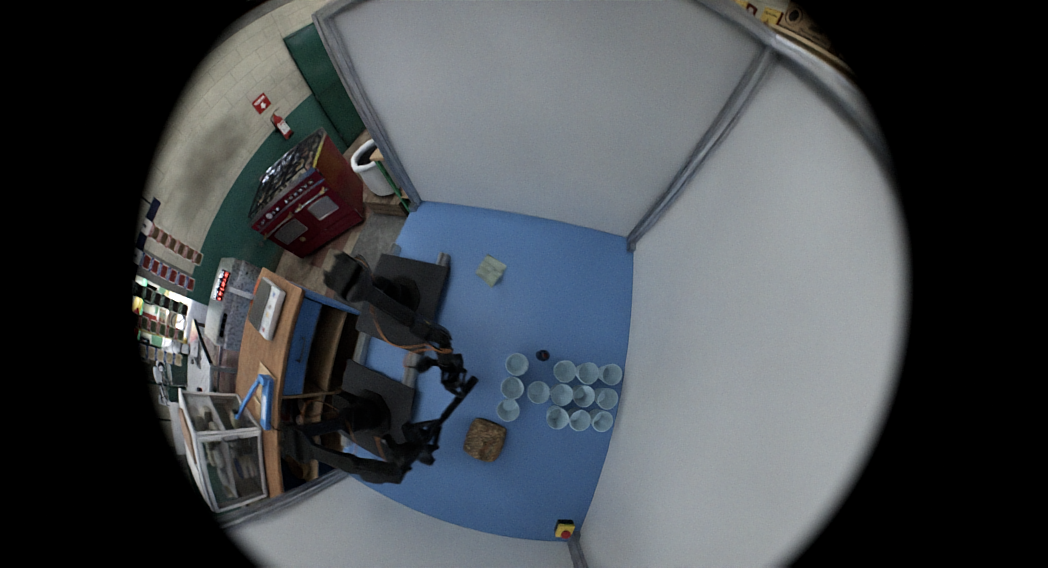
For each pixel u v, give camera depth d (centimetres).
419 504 57.8
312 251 173.6
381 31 26.0
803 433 8.9
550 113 51.3
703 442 29.1
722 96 27.5
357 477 58.8
